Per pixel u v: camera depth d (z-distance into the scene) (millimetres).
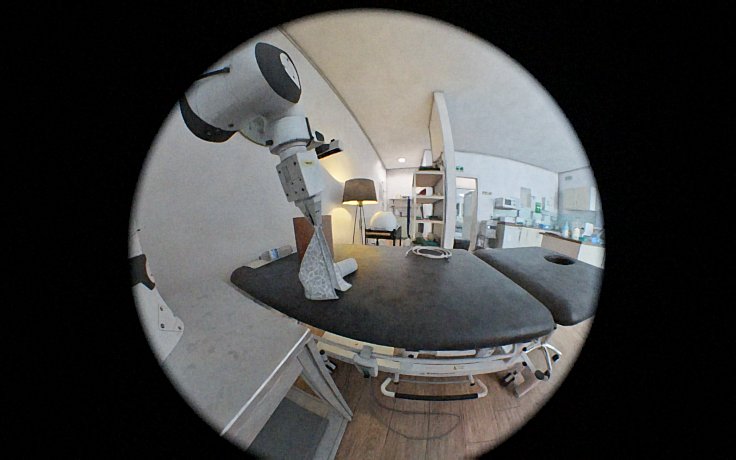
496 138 1461
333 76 797
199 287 185
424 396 329
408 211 2391
